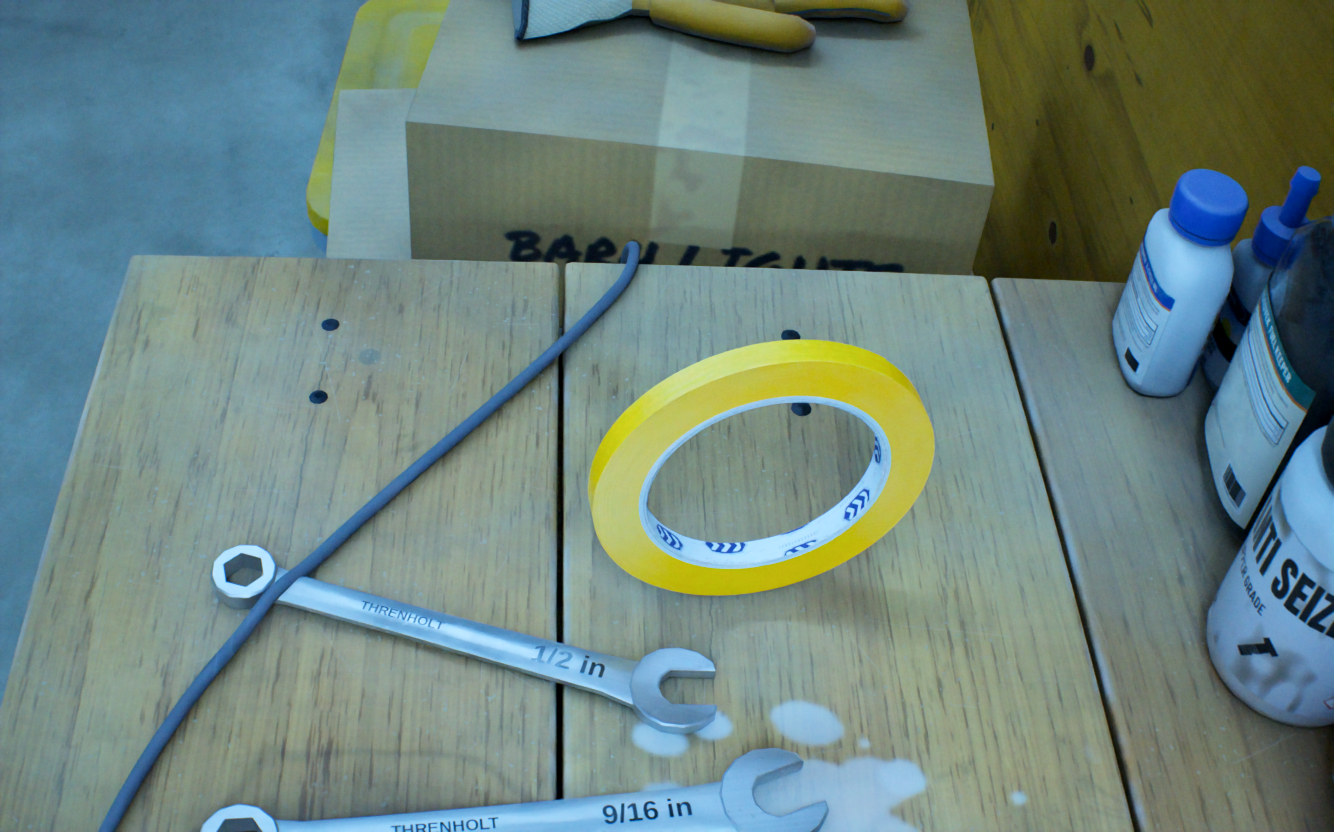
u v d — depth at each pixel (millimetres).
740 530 532
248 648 481
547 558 516
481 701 474
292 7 2404
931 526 539
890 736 476
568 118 856
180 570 500
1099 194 1005
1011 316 623
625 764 463
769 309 614
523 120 852
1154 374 581
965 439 571
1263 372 509
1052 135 1102
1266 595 461
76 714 457
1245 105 781
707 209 874
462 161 863
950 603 515
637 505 465
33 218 1993
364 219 1062
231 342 578
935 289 631
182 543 508
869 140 863
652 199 872
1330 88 687
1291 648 459
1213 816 461
